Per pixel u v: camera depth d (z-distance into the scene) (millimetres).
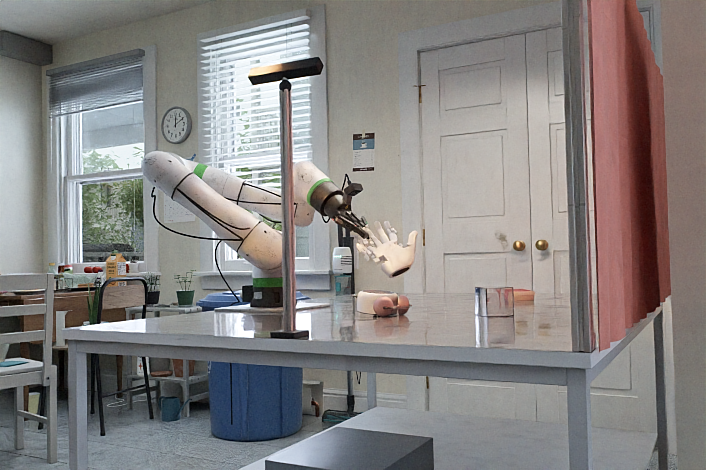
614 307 1213
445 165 3609
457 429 2659
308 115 3981
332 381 3917
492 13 3484
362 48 3854
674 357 1470
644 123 1821
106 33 4884
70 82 4972
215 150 4377
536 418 3345
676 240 1472
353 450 1941
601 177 1133
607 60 1269
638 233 1619
